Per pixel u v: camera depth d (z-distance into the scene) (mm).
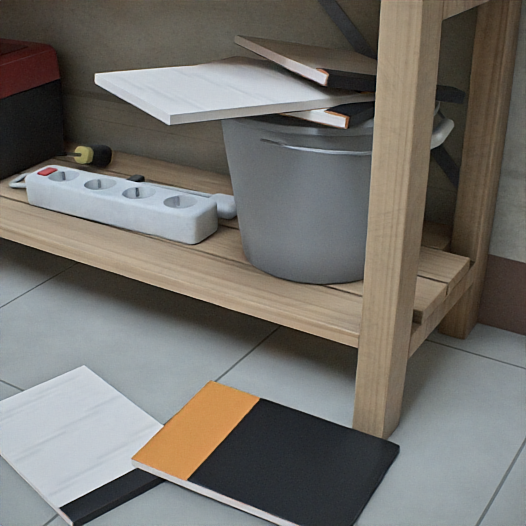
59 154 1091
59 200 1013
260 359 972
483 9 798
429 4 603
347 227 815
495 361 962
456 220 931
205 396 872
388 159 671
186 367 958
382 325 757
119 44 1125
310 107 722
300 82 771
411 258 734
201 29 1043
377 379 791
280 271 864
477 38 816
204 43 1051
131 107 1169
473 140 874
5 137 1099
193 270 891
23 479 789
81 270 1166
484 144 869
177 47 1076
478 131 865
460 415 874
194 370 953
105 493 757
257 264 886
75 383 917
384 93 644
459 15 861
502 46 807
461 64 887
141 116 1167
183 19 1050
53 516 745
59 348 993
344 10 928
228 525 738
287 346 995
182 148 1156
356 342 785
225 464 783
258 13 989
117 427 850
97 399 892
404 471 799
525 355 972
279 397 907
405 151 660
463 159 891
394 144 662
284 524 728
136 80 741
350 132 739
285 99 714
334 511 736
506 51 812
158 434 817
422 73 630
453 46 882
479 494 767
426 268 892
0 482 784
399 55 622
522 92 866
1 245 1238
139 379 937
